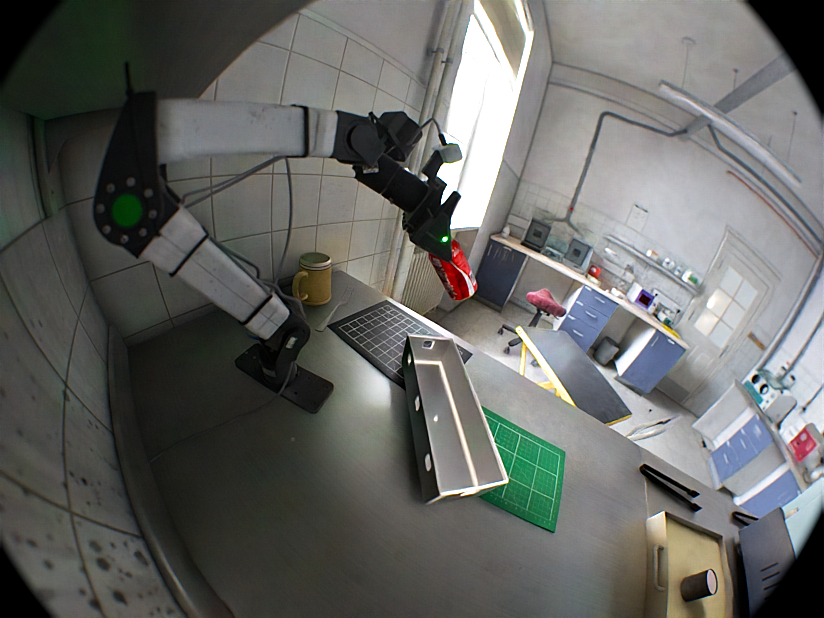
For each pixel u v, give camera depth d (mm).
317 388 382
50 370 67
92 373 148
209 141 133
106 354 211
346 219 726
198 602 67
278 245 568
